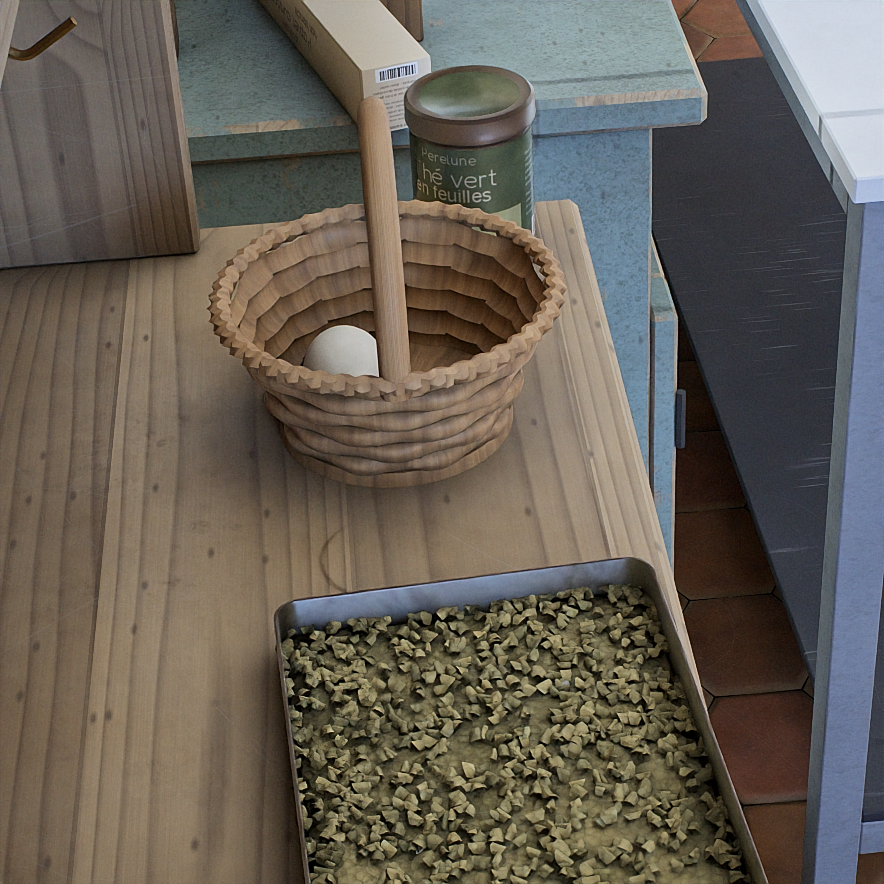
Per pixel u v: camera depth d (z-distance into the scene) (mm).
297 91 1455
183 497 1047
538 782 854
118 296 1206
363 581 986
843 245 2515
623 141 1460
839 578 1613
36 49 703
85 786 885
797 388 2277
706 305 2422
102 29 1154
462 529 1014
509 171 1158
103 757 899
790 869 2026
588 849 828
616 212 1492
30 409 1117
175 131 1192
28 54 704
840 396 1542
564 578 947
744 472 2159
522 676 913
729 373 2307
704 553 2423
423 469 1041
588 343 1142
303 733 885
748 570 2394
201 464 1069
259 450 1076
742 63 2927
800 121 1583
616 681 900
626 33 1504
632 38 1497
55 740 909
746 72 2904
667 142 2749
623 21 1521
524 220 1184
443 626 936
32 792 884
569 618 942
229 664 943
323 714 900
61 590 992
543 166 1467
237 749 899
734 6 3634
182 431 1093
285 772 886
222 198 1463
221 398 1116
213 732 908
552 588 950
